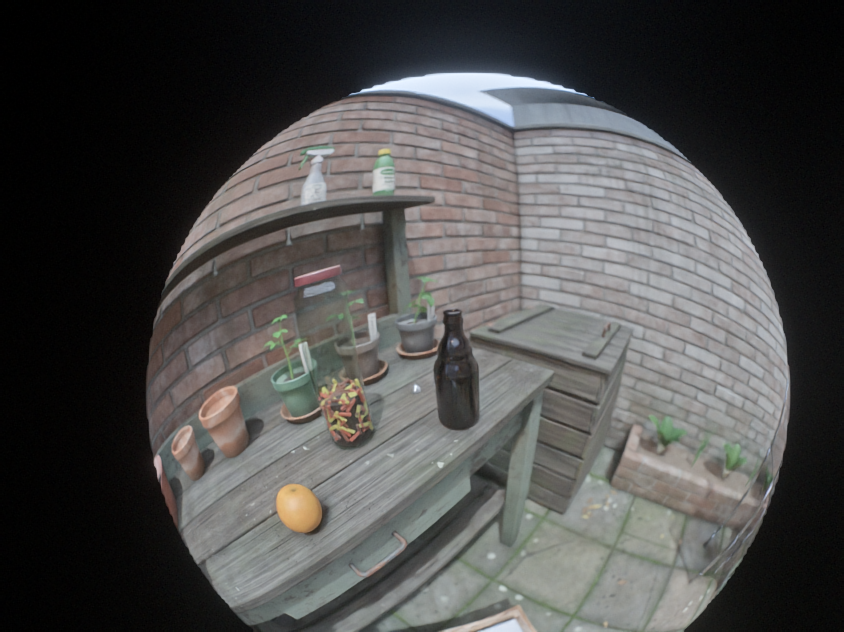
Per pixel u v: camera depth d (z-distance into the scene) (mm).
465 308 1207
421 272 948
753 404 733
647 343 1157
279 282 556
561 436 1000
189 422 359
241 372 540
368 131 480
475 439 473
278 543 264
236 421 399
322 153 351
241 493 326
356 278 756
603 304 1240
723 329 798
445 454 443
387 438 480
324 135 367
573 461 1008
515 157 1067
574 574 893
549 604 784
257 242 440
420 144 658
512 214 1243
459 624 736
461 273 1109
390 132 542
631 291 1102
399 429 501
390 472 408
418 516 447
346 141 452
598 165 826
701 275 778
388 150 487
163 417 279
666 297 981
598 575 860
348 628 475
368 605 573
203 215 174
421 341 741
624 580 793
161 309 182
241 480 353
